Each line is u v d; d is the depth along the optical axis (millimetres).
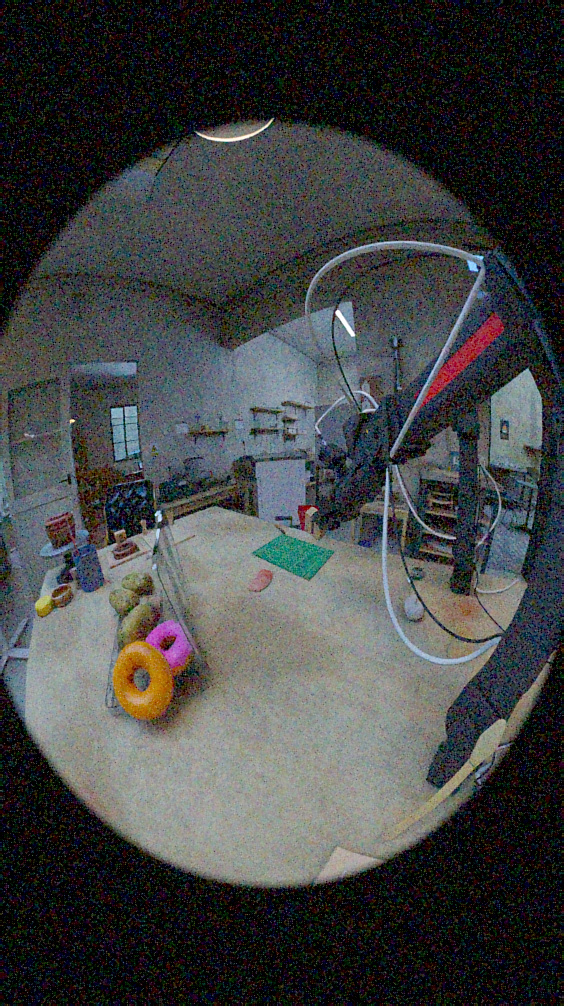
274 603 462
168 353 2396
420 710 190
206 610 441
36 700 119
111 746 143
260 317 2480
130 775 120
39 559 1240
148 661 216
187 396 2777
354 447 318
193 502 2618
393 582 478
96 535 2952
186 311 2457
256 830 98
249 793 138
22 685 405
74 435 3604
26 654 606
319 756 175
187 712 228
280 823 105
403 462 276
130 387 4714
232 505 3728
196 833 83
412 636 316
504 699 58
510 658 65
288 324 3713
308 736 202
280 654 334
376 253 1342
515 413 2510
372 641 331
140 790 108
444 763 92
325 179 792
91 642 297
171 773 143
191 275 1999
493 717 60
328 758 171
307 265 1860
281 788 144
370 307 1596
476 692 88
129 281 1639
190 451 2961
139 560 640
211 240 1500
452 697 181
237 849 75
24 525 1084
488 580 371
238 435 3731
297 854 70
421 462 1654
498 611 271
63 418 1355
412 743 154
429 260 1025
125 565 603
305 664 311
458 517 368
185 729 204
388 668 272
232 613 435
